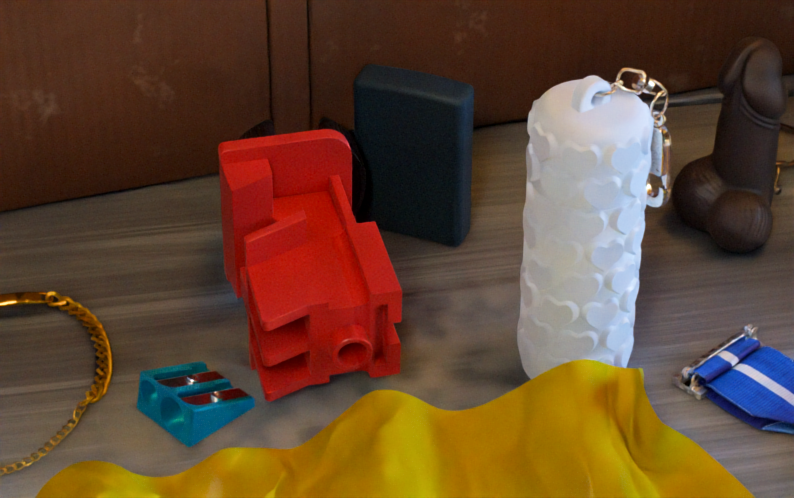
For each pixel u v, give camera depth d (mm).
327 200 573
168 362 560
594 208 503
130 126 618
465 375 555
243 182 554
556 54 655
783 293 586
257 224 565
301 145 564
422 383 552
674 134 662
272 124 579
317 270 530
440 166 590
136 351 564
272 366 538
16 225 618
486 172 642
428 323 575
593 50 659
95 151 619
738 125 587
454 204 596
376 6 620
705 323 574
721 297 585
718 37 673
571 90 507
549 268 519
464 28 636
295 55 622
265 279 527
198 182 638
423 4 626
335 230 561
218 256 603
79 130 613
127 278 594
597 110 499
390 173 599
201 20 603
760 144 588
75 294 587
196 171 637
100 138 617
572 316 524
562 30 650
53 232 615
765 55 576
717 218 596
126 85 608
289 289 524
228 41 611
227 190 558
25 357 562
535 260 522
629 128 494
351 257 539
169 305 583
